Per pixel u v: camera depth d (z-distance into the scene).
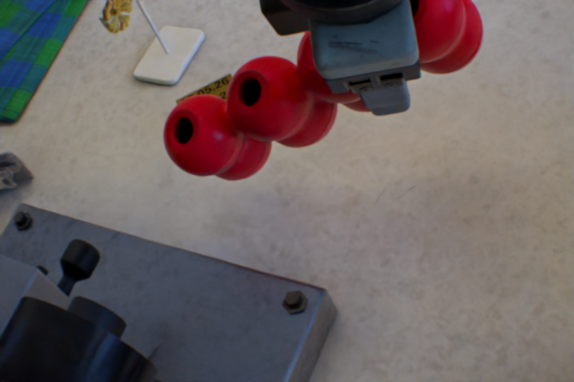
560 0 0.504
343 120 0.501
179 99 0.523
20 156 0.571
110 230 0.470
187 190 0.506
